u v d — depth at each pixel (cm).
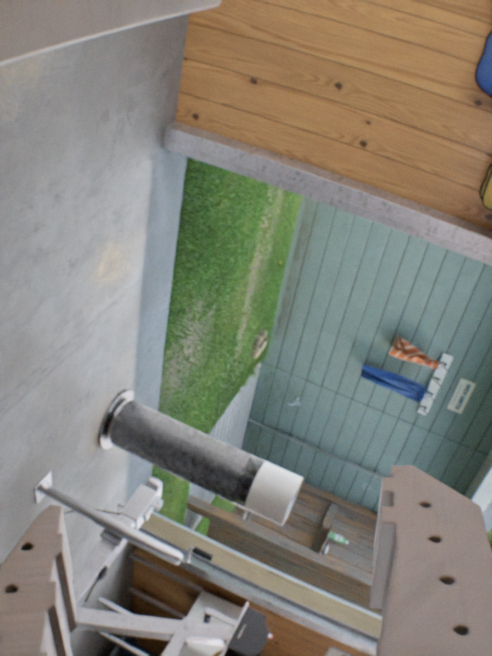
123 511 267.3
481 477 548.1
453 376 533.6
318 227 514.9
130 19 45.5
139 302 291.6
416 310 516.9
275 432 643.5
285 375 607.0
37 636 7.4
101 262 243.3
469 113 208.9
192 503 527.9
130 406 307.0
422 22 199.6
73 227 214.8
